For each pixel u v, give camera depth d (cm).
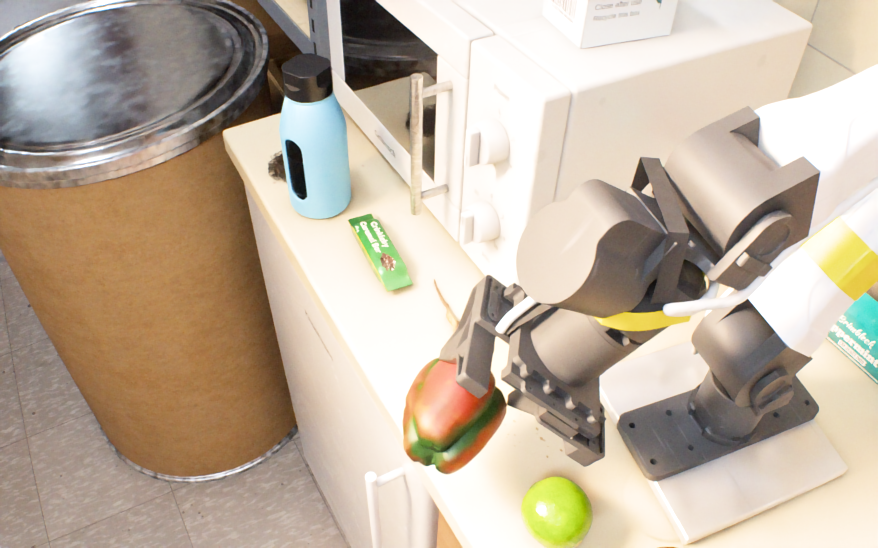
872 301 67.1
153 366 128.6
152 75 110.9
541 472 63.3
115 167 96.3
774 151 40.2
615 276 37.6
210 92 107.6
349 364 80.9
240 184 115.9
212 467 157.4
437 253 82.2
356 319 75.4
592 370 45.8
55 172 94.0
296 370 120.9
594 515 60.3
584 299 37.7
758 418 60.2
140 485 158.9
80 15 128.2
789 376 53.3
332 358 88.6
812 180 36.7
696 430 63.4
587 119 60.1
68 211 100.4
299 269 82.3
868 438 64.9
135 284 113.4
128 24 123.8
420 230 84.8
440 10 66.7
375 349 72.7
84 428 168.9
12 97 107.7
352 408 88.6
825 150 37.1
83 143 98.4
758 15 68.1
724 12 68.1
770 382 52.7
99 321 118.6
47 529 150.1
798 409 64.8
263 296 135.4
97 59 115.1
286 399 160.1
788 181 36.6
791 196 37.0
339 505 136.2
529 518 56.1
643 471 61.4
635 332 43.1
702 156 39.6
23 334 188.9
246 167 93.1
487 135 62.3
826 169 36.8
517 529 59.5
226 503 156.6
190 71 111.5
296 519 154.5
